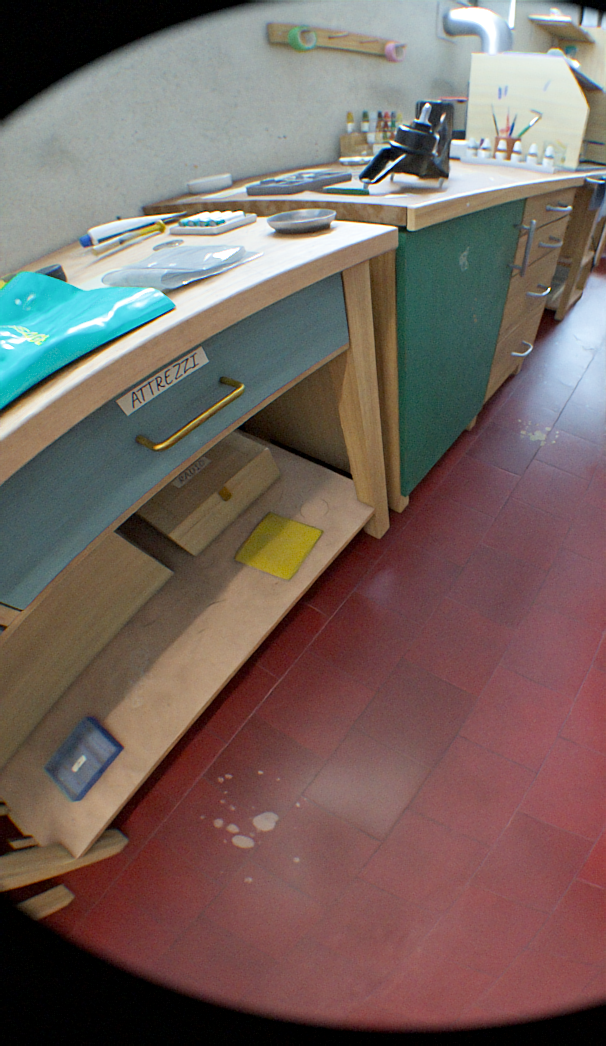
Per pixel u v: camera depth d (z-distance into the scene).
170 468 0.333
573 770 0.684
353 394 0.563
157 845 0.560
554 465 1.187
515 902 0.518
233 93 0.482
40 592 0.259
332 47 0.509
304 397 0.835
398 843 0.603
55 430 0.198
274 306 0.334
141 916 0.446
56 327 0.235
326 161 0.792
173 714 0.596
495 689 0.796
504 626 0.883
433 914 0.508
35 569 0.248
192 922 0.459
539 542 1.020
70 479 0.248
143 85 0.349
